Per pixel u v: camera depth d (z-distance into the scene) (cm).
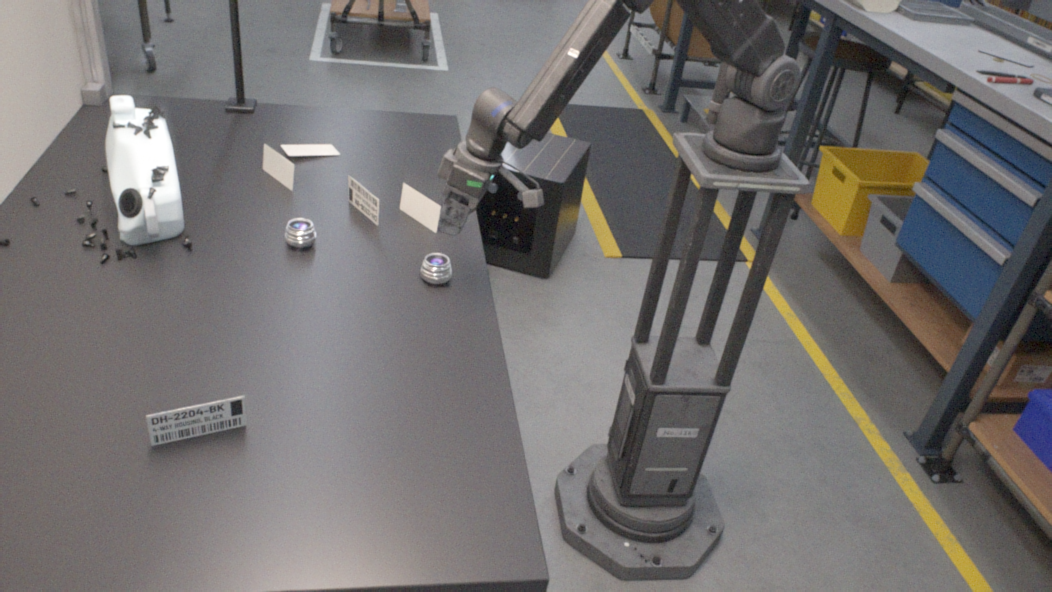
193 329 113.2
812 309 277.6
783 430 222.2
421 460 97.9
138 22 438.6
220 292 121.2
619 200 327.6
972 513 204.5
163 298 118.2
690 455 168.9
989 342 202.1
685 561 174.5
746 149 133.5
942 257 221.4
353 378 108.8
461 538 88.9
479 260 138.4
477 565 86.2
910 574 185.4
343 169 160.8
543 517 185.8
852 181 276.3
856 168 299.8
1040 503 182.2
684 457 169.1
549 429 210.7
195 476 91.4
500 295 260.3
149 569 80.9
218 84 379.2
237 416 97.4
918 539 194.8
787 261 304.3
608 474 184.3
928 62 218.0
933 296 256.8
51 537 82.5
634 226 310.1
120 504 87.0
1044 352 217.6
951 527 199.5
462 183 115.6
